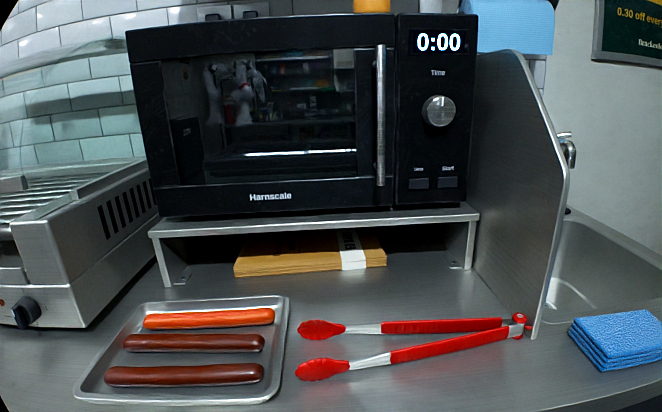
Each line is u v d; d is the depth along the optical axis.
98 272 0.428
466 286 0.493
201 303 0.445
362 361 0.338
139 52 0.407
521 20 0.682
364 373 0.347
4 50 0.731
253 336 0.371
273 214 0.527
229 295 0.492
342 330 0.391
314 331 0.395
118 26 0.751
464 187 0.499
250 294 0.494
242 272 0.534
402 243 0.639
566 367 0.333
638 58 0.839
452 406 0.302
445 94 0.450
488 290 0.480
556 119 0.909
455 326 0.387
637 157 0.962
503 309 0.436
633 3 0.786
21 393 0.299
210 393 0.320
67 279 0.368
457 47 0.428
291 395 0.322
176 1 0.744
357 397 0.318
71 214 0.382
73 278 0.378
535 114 0.350
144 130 0.442
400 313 0.440
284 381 0.339
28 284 0.369
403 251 0.607
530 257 0.376
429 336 0.396
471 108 0.459
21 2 0.691
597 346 0.330
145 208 0.564
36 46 0.743
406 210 0.522
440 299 0.465
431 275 0.526
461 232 0.539
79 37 0.750
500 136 0.430
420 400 0.311
